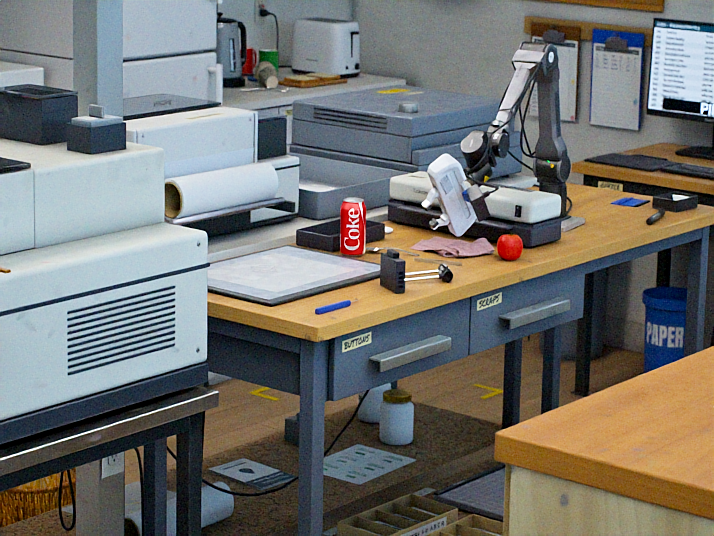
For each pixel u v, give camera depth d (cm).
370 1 832.1
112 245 392.8
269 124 506.5
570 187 570.5
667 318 713.9
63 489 578.5
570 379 730.2
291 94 724.5
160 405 402.4
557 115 509.3
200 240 407.1
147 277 396.0
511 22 787.9
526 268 469.2
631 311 769.9
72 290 380.2
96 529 446.9
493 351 765.3
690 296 548.6
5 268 369.0
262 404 689.5
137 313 395.2
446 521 507.7
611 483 286.9
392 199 514.4
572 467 290.9
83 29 428.1
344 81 757.8
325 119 563.6
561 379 729.8
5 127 418.8
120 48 431.6
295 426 575.4
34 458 374.0
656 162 695.0
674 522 281.5
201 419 414.6
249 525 510.2
